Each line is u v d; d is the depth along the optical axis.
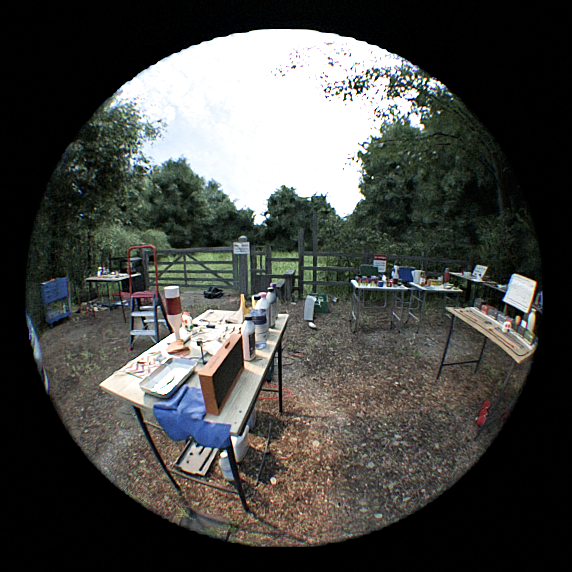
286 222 20.040
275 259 5.334
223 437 0.525
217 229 20.806
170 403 0.585
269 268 5.439
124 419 1.302
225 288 5.752
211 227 21.447
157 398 0.630
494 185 5.381
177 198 17.465
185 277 5.850
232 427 0.550
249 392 0.719
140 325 3.360
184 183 17.481
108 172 4.123
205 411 0.594
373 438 1.299
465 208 8.374
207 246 22.952
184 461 1.066
